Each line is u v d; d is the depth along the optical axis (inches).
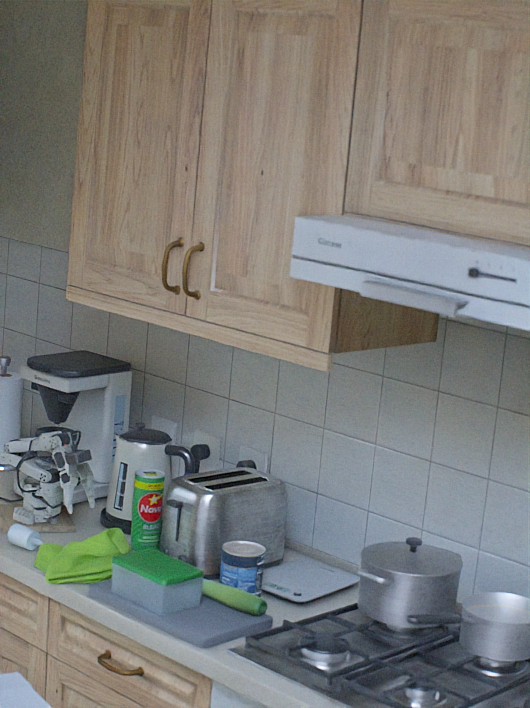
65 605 118.79
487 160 98.09
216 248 117.14
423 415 120.18
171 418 141.60
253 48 112.39
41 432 140.73
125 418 141.39
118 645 114.51
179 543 122.12
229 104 114.99
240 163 114.29
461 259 93.78
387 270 98.11
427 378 119.61
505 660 105.08
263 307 113.68
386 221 104.57
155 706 111.89
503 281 91.63
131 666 113.56
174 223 119.98
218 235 116.95
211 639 107.50
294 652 107.15
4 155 157.94
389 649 109.57
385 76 103.74
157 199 121.28
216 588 114.31
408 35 102.01
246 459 134.16
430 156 101.42
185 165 118.57
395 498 122.90
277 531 125.76
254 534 123.79
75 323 150.80
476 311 93.27
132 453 131.16
